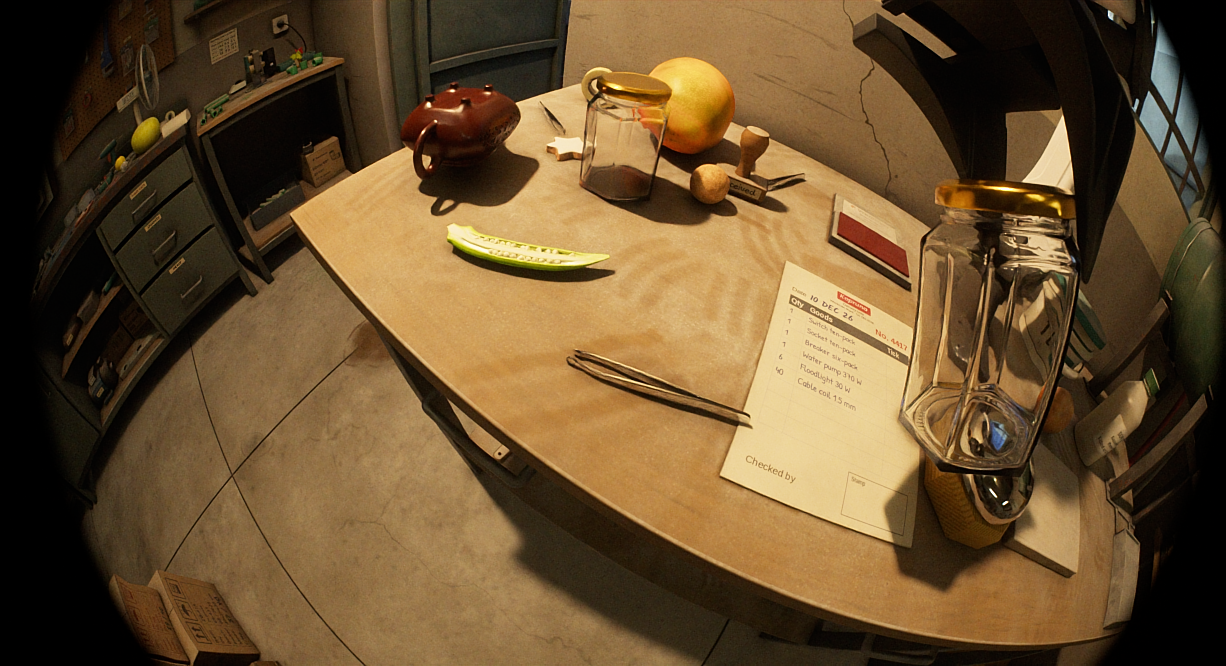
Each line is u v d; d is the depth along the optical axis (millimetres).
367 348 1077
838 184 476
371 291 223
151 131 354
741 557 151
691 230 324
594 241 293
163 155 443
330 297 1178
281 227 1130
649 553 633
